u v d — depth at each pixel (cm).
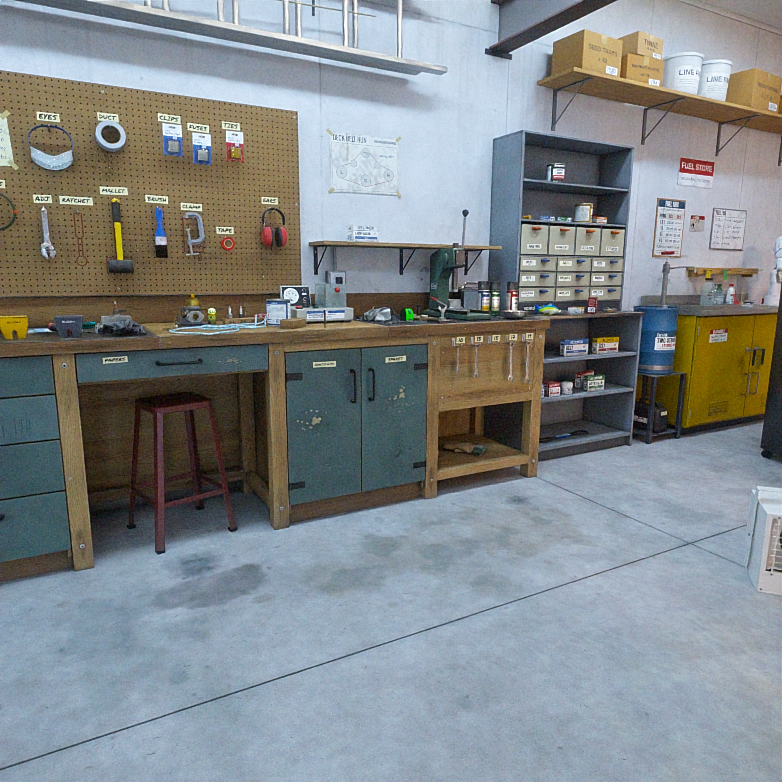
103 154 259.7
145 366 229.8
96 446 278.4
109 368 223.8
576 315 356.5
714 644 187.3
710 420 432.2
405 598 212.8
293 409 262.2
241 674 172.1
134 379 230.5
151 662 177.2
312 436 268.8
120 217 262.4
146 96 263.8
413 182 339.9
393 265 342.9
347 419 275.9
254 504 298.0
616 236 386.8
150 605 207.4
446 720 154.9
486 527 272.5
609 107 400.5
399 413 289.0
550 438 380.3
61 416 218.8
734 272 479.1
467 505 298.2
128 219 268.7
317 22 299.0
